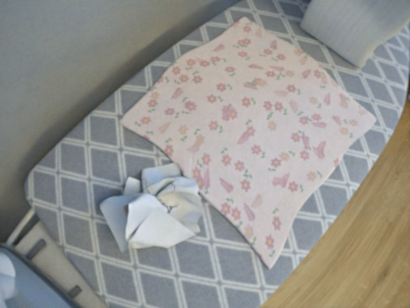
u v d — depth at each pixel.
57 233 0.413
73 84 0.544
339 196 0.435
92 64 0.548
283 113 0.479
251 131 0.467
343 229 1.282
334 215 0.427
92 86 0.596
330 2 0.443
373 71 0.519
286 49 0.524
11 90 0.421
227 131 0.467
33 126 0.526
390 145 1.428
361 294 1.172
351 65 0.522
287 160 0.452
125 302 0.381
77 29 0.452
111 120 0.477
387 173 1.374
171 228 0.380
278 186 0.438
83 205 0.429
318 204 0.431
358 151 0.460
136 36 0.589
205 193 0.432
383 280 1.189
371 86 0.506
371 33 0.426
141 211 0.366
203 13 0.705
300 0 0.583
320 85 0.499
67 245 0.407
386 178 1.365
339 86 0.498
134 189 0.424
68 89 0.542
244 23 0.545
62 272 0.415
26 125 0.507
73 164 0.451
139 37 0.599
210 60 0.514
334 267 1.222
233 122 0.471
